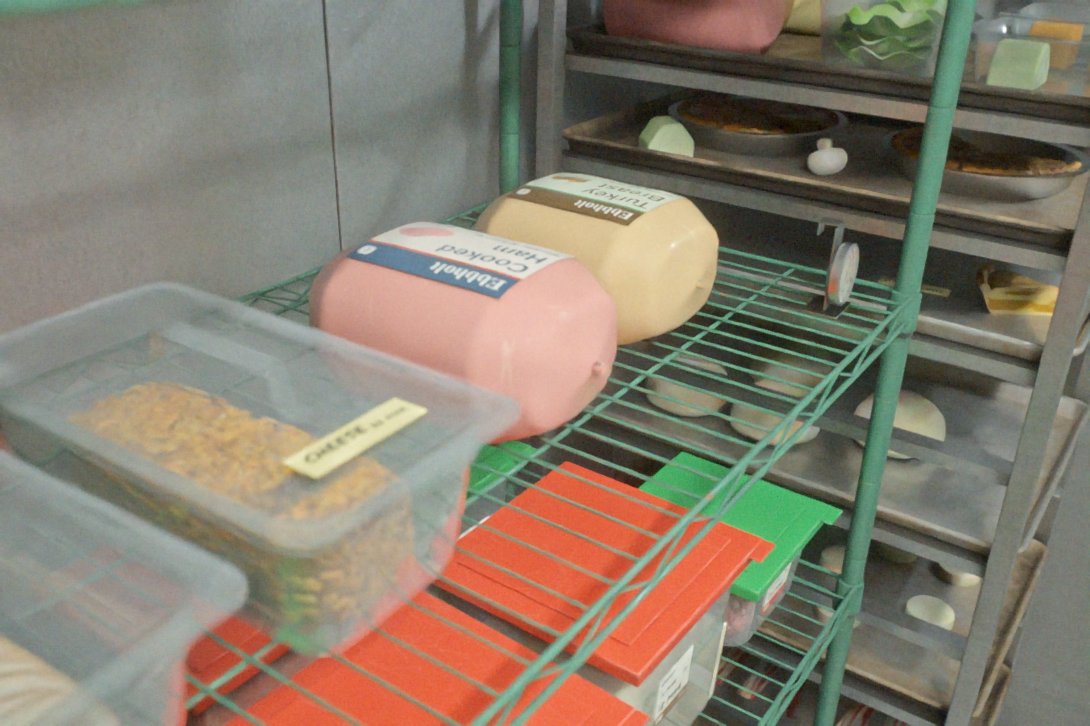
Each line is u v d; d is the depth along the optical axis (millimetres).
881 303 1233
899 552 1604
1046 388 1058
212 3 904
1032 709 1861
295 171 1036
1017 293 1201
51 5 236
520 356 683
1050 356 1044
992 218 1059
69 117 824
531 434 723
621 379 1597
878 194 1119
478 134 1264
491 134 1285
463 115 1230
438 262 732
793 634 1458
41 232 831
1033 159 1217
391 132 1136
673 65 1220
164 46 877
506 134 1235
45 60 795
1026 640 1819
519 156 1259
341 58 1046
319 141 1052
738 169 1203
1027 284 1214
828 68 1101
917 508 1296
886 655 1423
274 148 1006
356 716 732
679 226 872
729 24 1198
